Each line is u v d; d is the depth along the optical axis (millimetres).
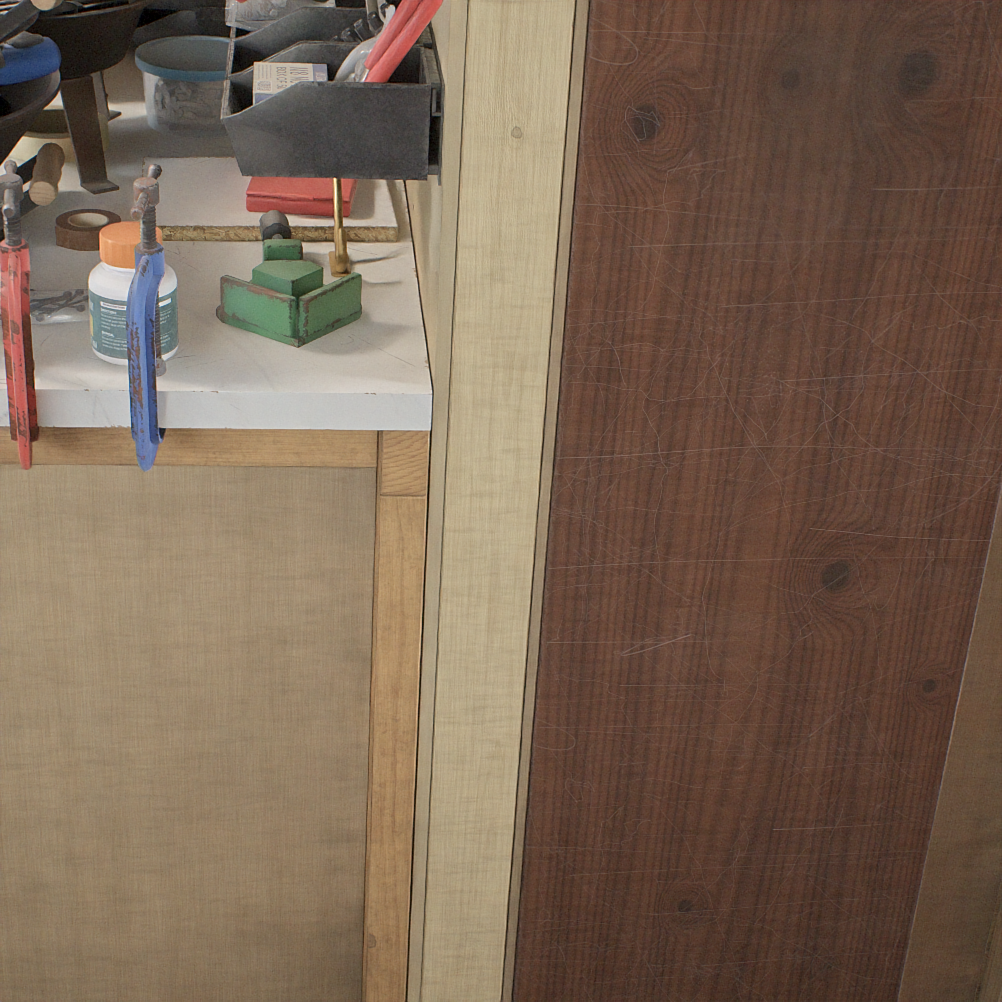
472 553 1605
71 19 1788
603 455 1571
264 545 1644
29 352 1451
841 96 1443
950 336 1547
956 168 1479
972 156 1475
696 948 1835
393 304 1667
